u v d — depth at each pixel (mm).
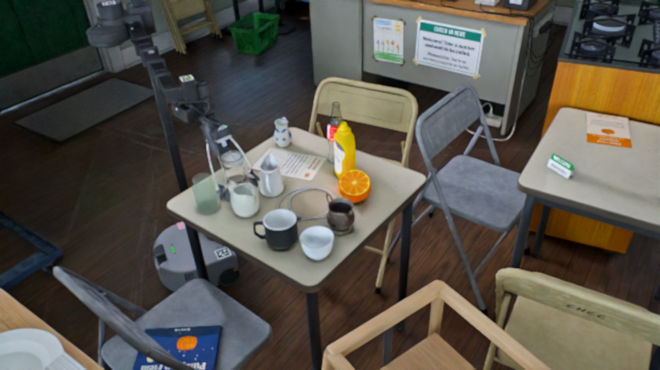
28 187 2990
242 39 4464
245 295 2253
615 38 1991
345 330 2080
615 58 1900
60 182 3019
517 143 3177
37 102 3905
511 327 1536
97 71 4296
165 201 2830
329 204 1435
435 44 3188
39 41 3838
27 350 982
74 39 4058
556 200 1563
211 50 4643
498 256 2388
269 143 1867
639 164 1672
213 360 1470
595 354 1451
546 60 4182
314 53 3767
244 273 2361
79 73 4170
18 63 3769
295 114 3593
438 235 2521
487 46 3006
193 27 4608
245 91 3924
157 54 1552
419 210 2683
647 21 2202
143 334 1267
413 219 2553
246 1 5287
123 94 3944
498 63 3019
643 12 2232
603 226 2256
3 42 3643
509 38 2909
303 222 1499
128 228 2654
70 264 2453
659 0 3988
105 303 1326
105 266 2433
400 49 3348
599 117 1923
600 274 2274
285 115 3586
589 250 2398
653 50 1866
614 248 2291
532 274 1244
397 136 3299
